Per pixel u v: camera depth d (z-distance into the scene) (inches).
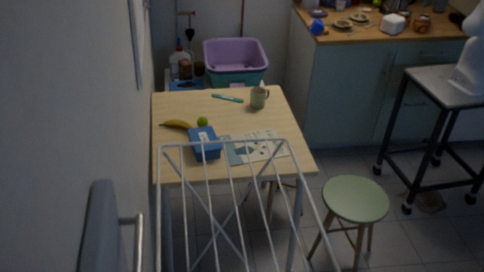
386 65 104.58
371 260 92.48
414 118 115.23
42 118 16.44
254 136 79.63
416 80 92.22
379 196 83.31
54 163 17.72
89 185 24.44
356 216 79.29
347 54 101.81
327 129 114.79
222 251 94.37
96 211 22.81
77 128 22.21
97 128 27.89
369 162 117.66
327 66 103.27
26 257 13.98
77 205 21.32
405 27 103.68
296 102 118.72
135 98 56.54
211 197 107.27
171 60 113.31
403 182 101.31
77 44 23.27
